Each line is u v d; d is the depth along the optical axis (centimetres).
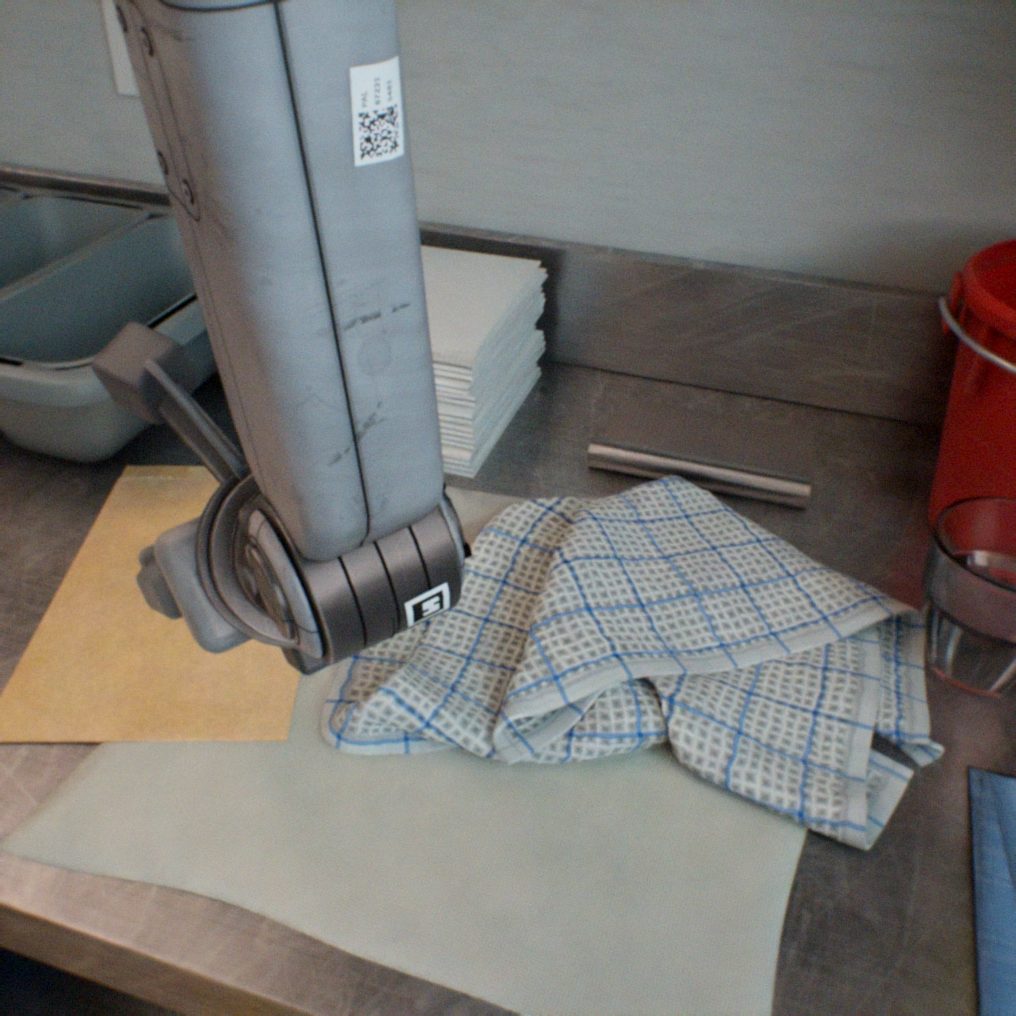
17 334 69.3
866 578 60.7
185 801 45.8
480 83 74.9
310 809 45.6
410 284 19.4
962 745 49.9
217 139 16.1
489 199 79.7
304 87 15.9
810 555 62.4
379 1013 38.1
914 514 66.4
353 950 40.0
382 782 47.0
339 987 38.9
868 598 56.1
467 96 75.8
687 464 67.1
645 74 70.9
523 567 59.1
